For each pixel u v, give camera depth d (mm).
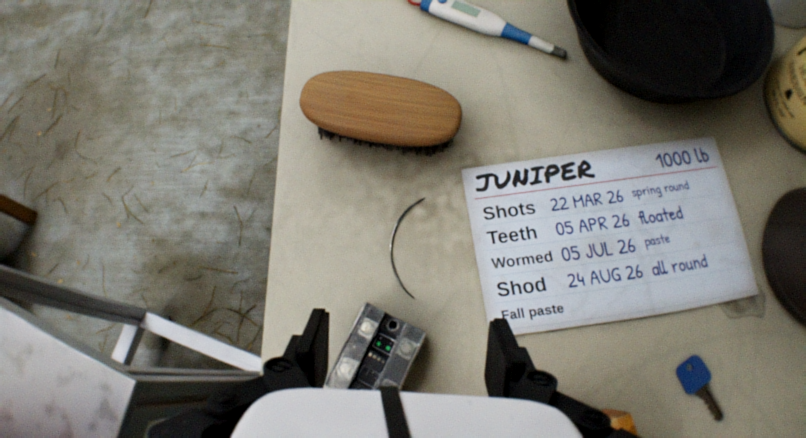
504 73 414
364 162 398
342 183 394
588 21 419
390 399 147
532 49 419
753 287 345
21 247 1375
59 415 408
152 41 1559
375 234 379
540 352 345
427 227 378
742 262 351
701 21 413
